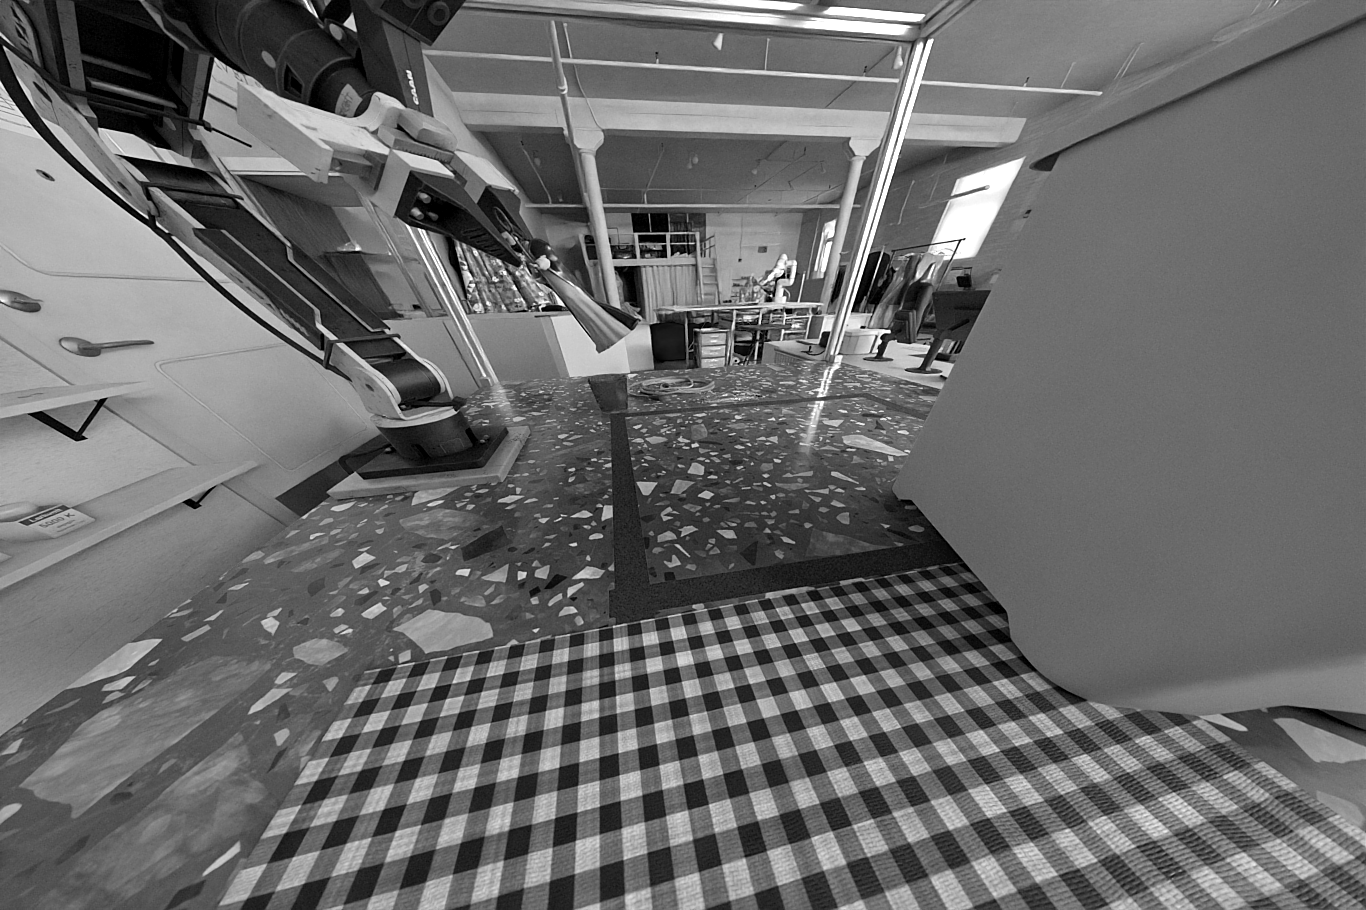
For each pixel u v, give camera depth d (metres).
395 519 0.345
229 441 1.195
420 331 1.458
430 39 0.183
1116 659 0.152
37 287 0.853
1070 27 3.656
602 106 4.703
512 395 0.783
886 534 0.299
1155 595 0.136
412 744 0.167
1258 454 0.111
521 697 0.185
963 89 4.745
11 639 0.730
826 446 0.472
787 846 0.132
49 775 0.162
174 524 1.016
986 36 3.744
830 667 0.194
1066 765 0.152
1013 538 0.205
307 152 0.156
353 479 0.399
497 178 0.249
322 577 0.274
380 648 0.216
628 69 4.073
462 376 1.586
